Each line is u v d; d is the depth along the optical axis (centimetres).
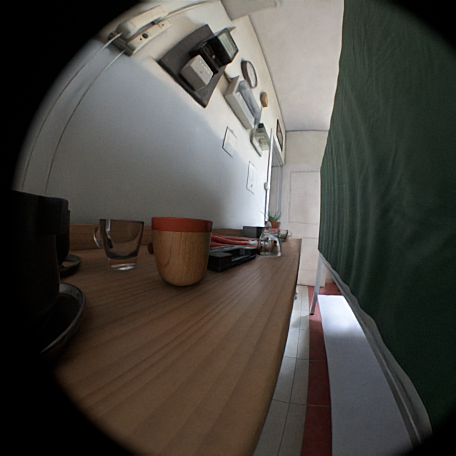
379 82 9.6
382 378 22.6
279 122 166.4
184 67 16.7
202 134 38.9
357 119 24.1
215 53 20.1
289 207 204.0
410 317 8.4
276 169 214.0
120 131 12.8
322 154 204.6
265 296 10.7
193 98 28.6
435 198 7.1
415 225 10.6
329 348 50.4
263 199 120.4
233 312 7.9
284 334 6.2
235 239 51.3
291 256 29.4
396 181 14.8
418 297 8.3
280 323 7.1
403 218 13.6
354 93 19.8
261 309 8.6
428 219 8.4
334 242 55.9
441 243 6.4
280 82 110.3
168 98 20.4
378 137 17.3
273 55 69.2
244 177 78.9
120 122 11.8
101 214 13.5
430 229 8.1
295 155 217.7
